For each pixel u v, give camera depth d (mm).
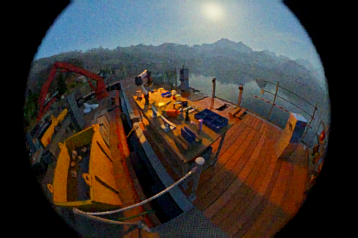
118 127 2363
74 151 896
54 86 31222
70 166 704
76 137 1015
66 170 583
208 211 714
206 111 1085
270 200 472
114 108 3411
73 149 978
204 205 796
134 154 1595
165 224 606
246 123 2003
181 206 822
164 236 451
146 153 1601
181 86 4159
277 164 889
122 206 752
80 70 3393
